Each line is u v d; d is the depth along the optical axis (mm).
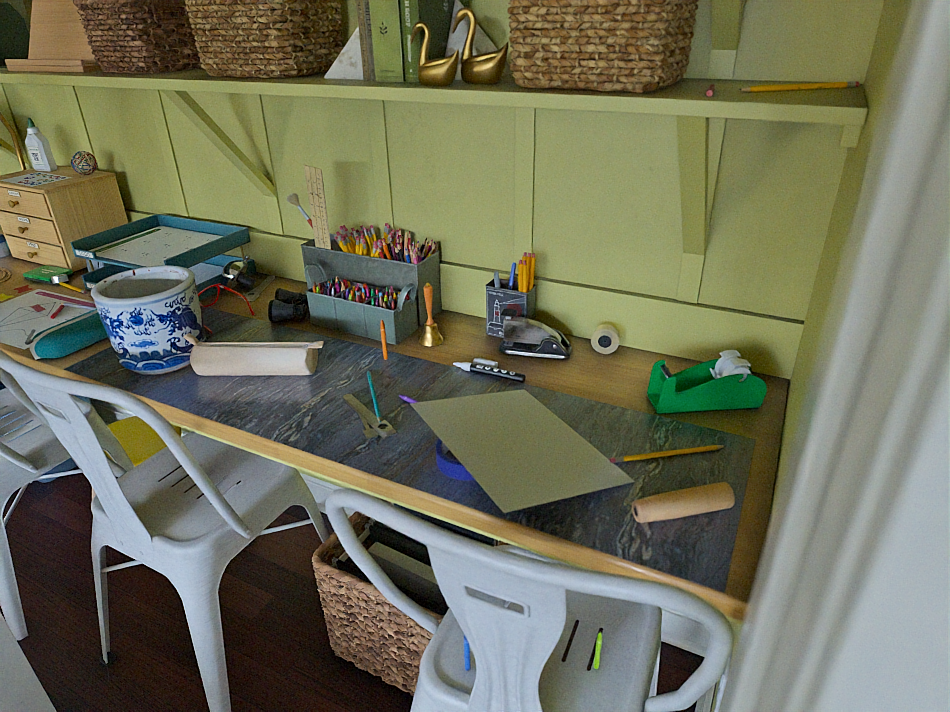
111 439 1663
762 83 909
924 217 175
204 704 1396
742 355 1127
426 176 1280
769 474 887
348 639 1421
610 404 1047
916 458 148
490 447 900
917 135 181
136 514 1191
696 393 1005
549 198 1182
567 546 783
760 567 336
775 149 979
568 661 983
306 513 1922
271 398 1082
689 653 1485
